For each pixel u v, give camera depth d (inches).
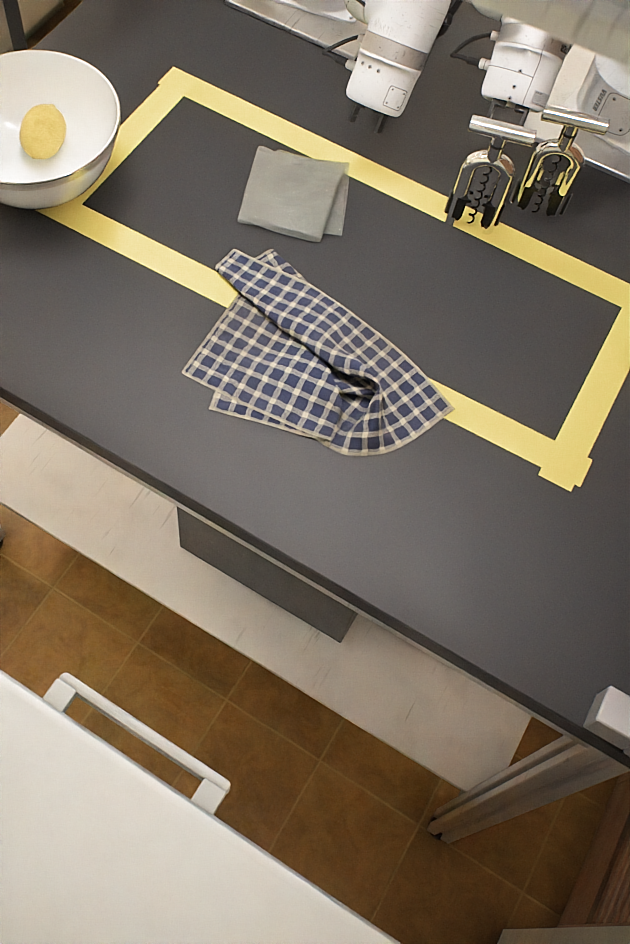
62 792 34.72
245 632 62.49
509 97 41.34
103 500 66.64
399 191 46.63
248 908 33.11
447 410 40.81
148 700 69.24
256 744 68.00
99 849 33.85
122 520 65.97
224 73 50.15
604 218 46.21
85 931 32.63
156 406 40.54
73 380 41.03
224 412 40.45
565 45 40.73
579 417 40.88
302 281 43.44
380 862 64.59
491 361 42.11
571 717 34.88
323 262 44.44
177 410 40.48
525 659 35.85
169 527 65.83
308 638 62.43
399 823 65.80
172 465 39.25
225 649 71.17
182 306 43.03
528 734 68.89
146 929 32.71
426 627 36.32
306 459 39.56
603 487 39.35
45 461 67.94
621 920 54.08
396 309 43.29
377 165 47.39
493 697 60.96
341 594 37.51
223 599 63.51
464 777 58.60
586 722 34.47
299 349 41.60
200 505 38.49
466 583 37.20
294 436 40.05
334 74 50.36
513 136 40.12
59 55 44.88
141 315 42.73
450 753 59.25
